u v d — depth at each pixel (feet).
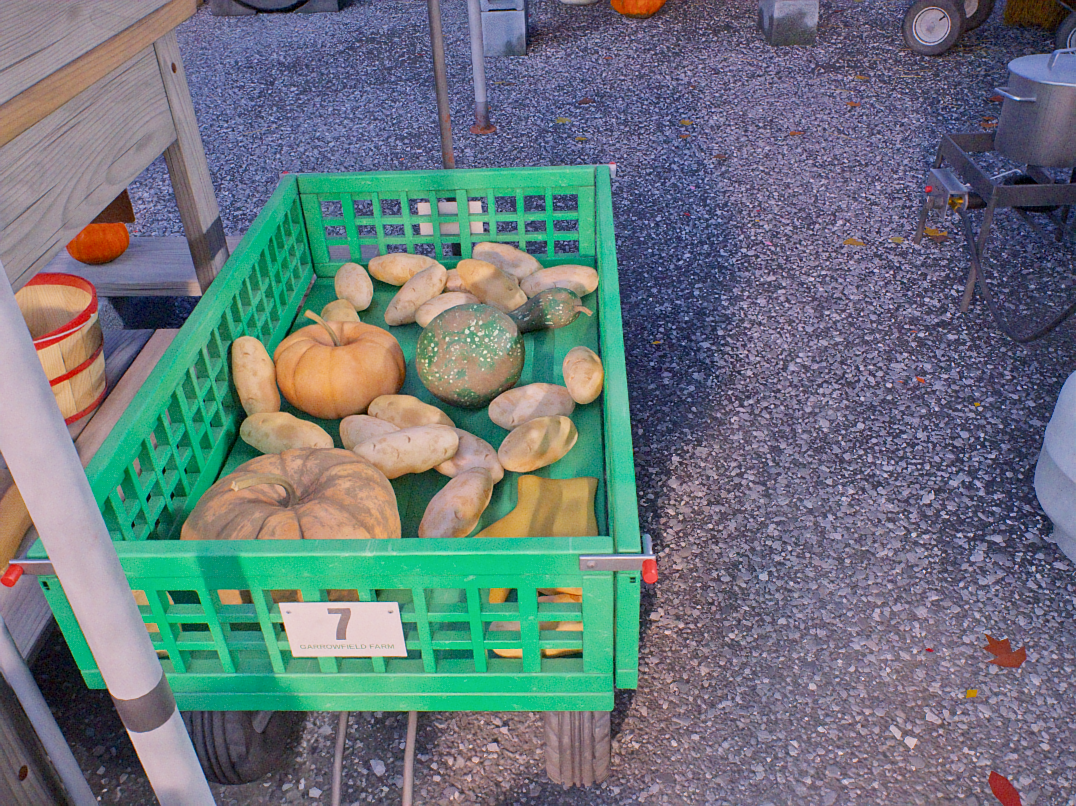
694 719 4.449
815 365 6.894
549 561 2.865
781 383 6.748
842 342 7.171
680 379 6.846
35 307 5.697
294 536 3.307
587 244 5.699
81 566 2.165
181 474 3.930
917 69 12.925
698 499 5.747
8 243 3.688
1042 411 6.339
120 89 4.608
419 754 4.347
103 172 4.430
